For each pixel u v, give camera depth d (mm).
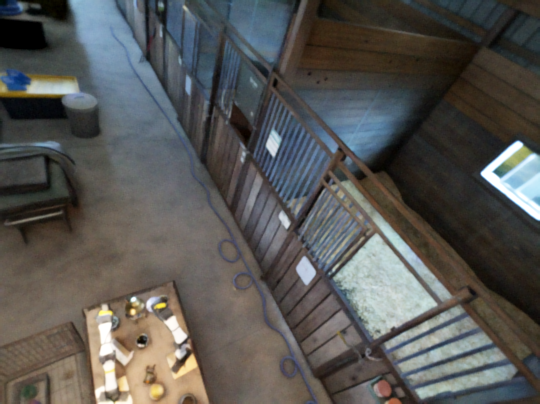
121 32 7461
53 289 3105
